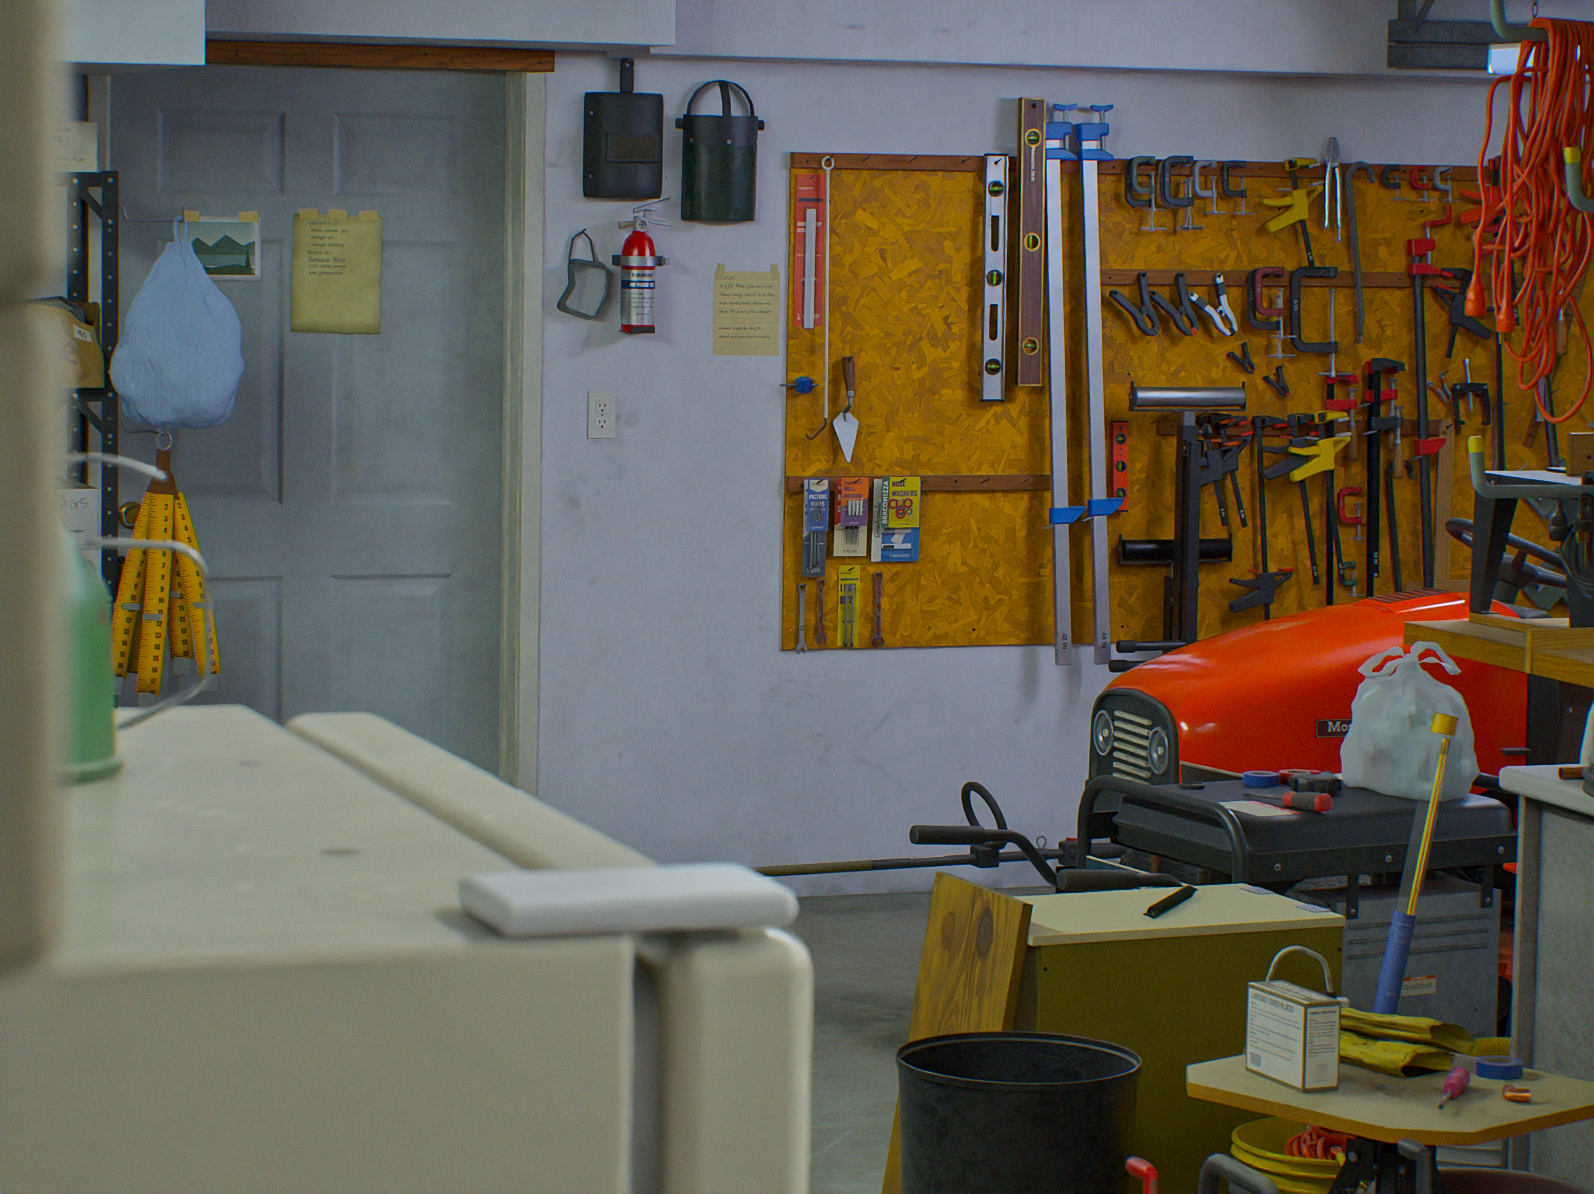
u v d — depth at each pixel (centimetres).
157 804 159.4
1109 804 871.4
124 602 900.4
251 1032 129.7
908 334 1016.5
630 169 982.2
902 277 1014.5
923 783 1031.3
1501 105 1066.4
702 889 135.3
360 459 984.6
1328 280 1051.4
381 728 185.4
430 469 990.6
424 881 143.0
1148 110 1033.3
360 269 979.5
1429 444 1057.4
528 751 994.0
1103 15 989.9
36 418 41.8
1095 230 1024.2
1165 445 1042.9
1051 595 1036.5
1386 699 699.5
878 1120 780.0
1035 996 612.7
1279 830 672.7
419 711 995.7
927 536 1023.7
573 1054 133.4
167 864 145.6
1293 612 1059.7
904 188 1012.3
